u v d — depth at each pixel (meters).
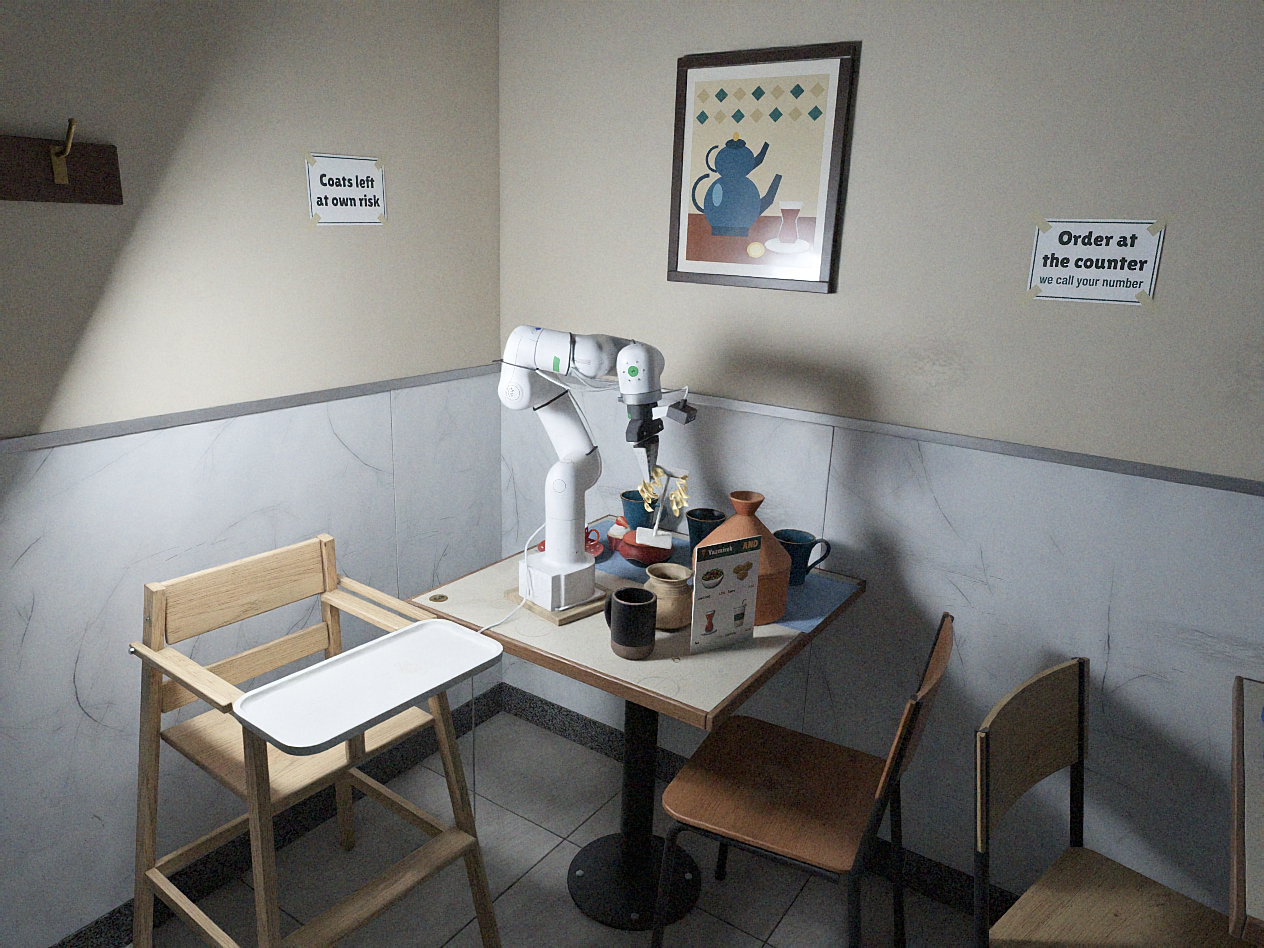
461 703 2.605
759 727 1.911
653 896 2.011
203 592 1.598
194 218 1.673
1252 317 1.484
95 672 1.678
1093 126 1.553
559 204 2.238
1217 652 1.620
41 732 1.615
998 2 1.595
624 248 2.157
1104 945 1.355
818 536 2.027
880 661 2.006
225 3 1.646
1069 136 1.577
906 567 1.923
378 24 1.931
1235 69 1.427
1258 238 1.456
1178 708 1.677
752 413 2.055
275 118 1.771
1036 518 1.748
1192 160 1.484
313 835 2.180
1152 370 1.582
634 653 1.551
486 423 2.466
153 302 1.638
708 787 1.699
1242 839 1.153
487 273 2.358
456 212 2.224
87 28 1.464
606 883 2.045
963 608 1.871
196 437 1.759
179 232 1.654
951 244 1.729
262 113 1.747
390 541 2.248
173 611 1.560
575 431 1.799
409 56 2.015
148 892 1.699
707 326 2.073
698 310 2.078
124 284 1.589
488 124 2.259
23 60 1.398
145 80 1.554
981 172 1.671
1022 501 1.757
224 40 1.657
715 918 1.969
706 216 1.996
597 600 1.767
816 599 1.848
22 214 1.436
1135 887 1.480
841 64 1.750
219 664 1.675
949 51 1.658
